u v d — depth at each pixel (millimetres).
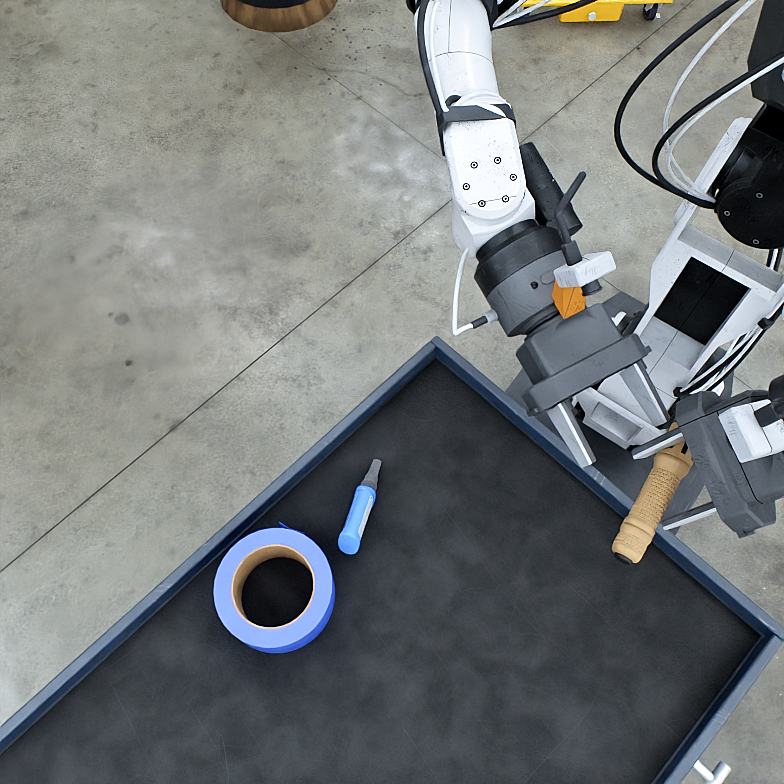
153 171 2108
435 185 2095
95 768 692
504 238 675
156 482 1716
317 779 690
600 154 2149
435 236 2020
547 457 827
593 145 2163
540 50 2329
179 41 2333
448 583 767
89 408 1794
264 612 753
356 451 828
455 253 1996
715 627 751
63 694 721
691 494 1536
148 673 728
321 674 729
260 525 792
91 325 1892
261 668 730
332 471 818
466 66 697
